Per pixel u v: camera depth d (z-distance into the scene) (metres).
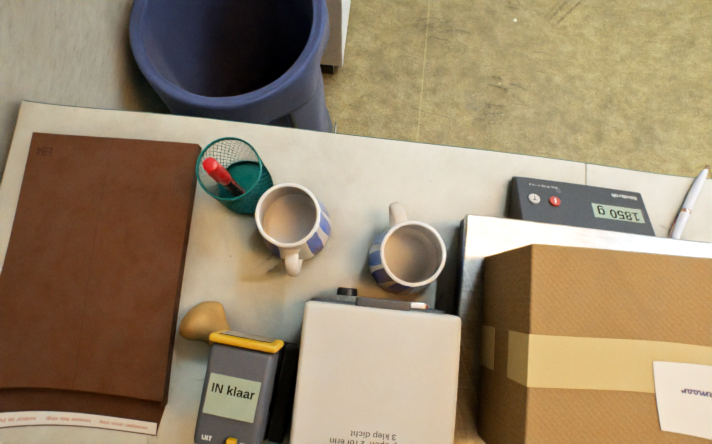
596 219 0.573
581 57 1.664
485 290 0.523
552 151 1.601
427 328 0.442
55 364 0.562
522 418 0.384
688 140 1.617
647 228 0.571
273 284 0.600
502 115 1.619
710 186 0.631
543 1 1.700
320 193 0.621
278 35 1.235
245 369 0.404
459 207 0.621
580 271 0.398
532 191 0.594
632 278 0.397
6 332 0.567
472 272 0.536
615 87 1.647
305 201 0.610
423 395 0.432
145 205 0.597
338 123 1.605
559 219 0.569
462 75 1.642
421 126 1.608
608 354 0.386
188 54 1.108
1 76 0.632
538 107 1.627
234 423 0.399
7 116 0.642
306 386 0.432
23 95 0.664
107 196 0.598
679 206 0.626
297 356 0.538
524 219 0.565
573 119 1.622
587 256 0.400
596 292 0.395
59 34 0.725
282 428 0.524
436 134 1.604
